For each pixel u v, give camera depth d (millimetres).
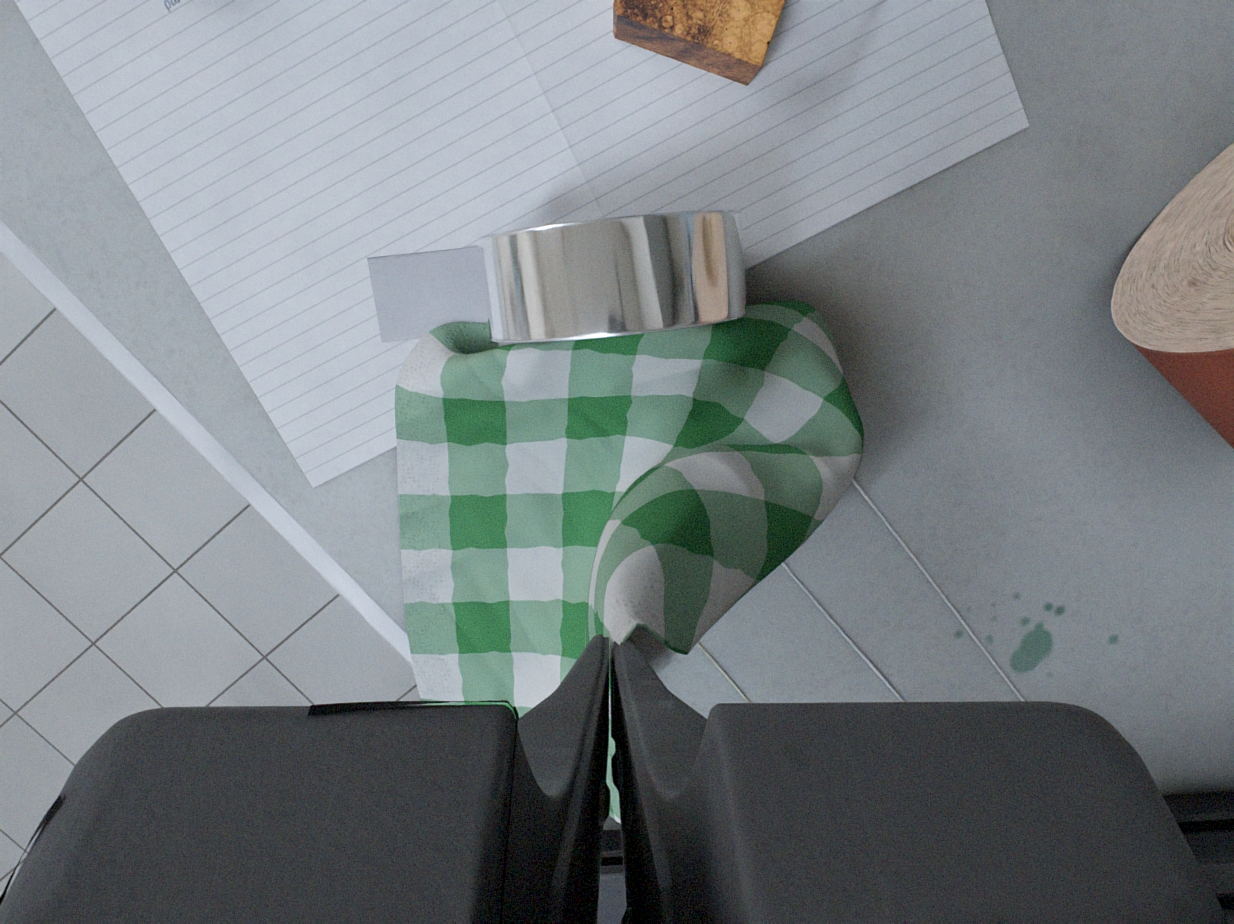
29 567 1280
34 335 1193
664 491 197
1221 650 327
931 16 271
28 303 1182
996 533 315
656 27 245
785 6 271
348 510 314
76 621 1302
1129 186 284
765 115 279
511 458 305
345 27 273
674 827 56
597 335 215
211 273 292
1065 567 318
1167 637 325
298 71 276
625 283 212
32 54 276
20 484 1247
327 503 313
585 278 212
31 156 283
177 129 280
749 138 280
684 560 175
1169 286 248
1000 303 294
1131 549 316
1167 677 330
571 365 272
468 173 284
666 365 268
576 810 72
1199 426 305
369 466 310
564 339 218
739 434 270
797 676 330
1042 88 277
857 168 283
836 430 243
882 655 328
